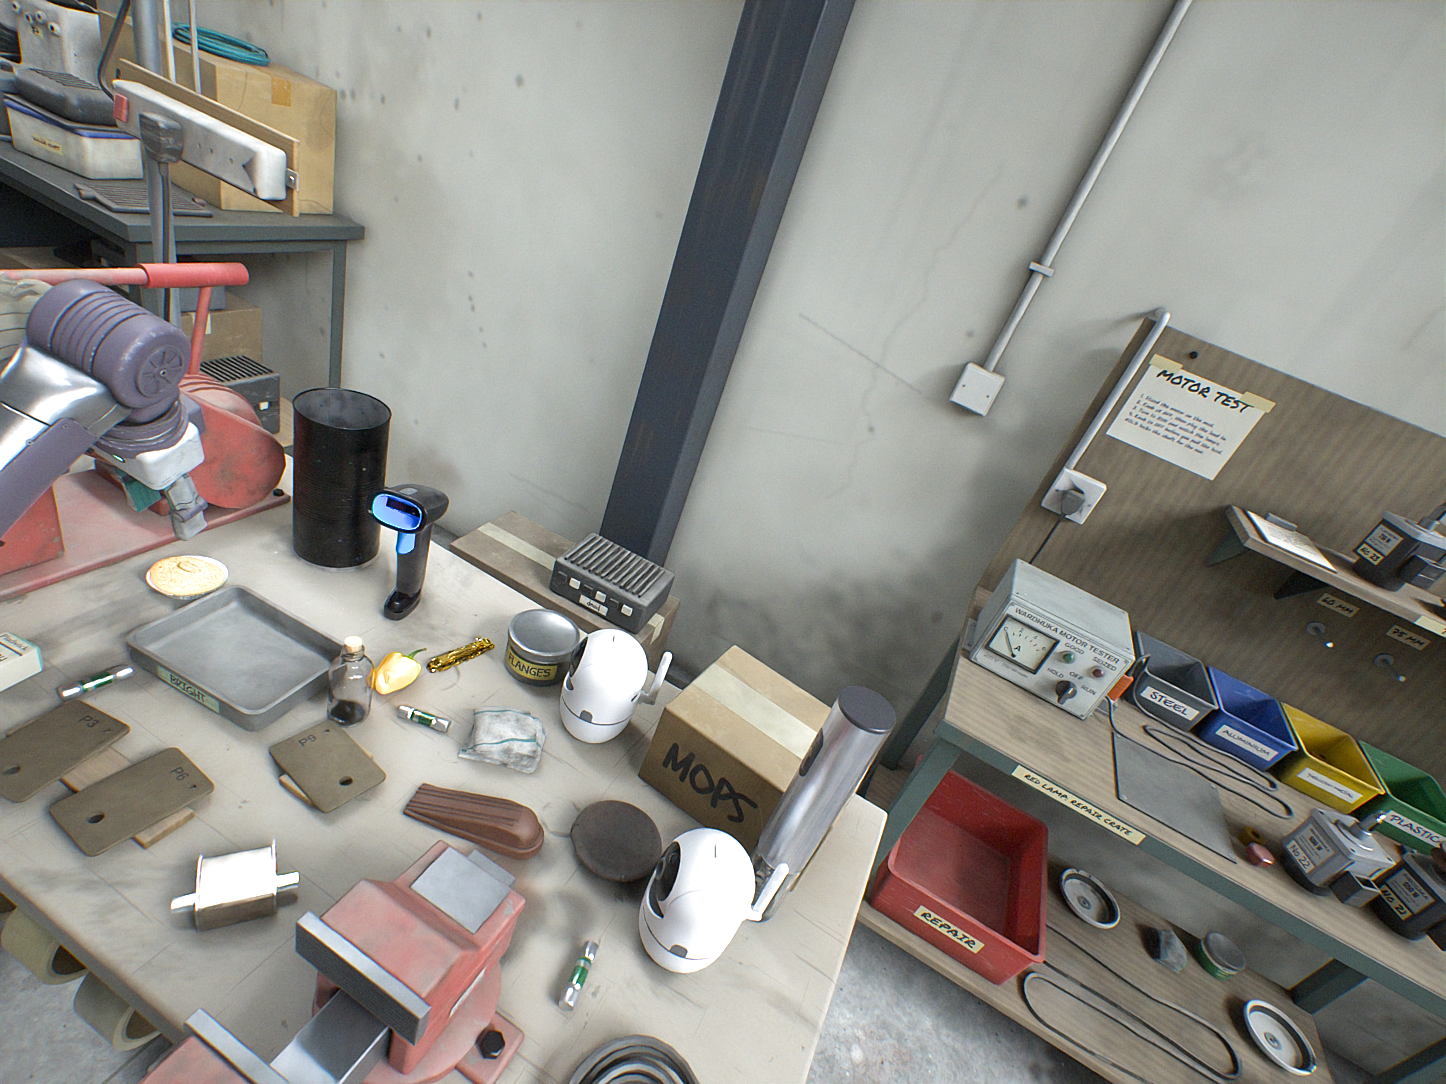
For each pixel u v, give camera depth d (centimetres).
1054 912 158.7
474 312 195.3
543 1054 54.3
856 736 55.2
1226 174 121.3
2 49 201.2
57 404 48.6
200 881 53.9
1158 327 125.2
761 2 126.9
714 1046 58.5
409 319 205.5
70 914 52.2
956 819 169.2
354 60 181.5
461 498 223.6
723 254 146.4
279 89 169.4
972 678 126.4
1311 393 121.3
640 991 60.2
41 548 74.0
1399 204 114.2
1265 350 128.0
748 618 195.9
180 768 61.9
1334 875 103.9
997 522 158.7
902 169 140.7
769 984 64.1
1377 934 104.6
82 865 55.0
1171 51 118.4
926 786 124.3
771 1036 60.6
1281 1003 157.8
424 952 45.2
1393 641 129.8
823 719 78.6
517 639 82.3
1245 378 124.2
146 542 82.1
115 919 52.8
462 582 95.4
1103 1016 141.1
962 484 158.8
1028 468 151.9
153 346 51.6
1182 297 130.1
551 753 77.3
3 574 72.1
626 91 156.8
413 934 45.8
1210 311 129.2
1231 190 121.8
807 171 147.9
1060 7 122.1
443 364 206.5
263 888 54.9
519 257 183.2
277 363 235.0
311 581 86.9
